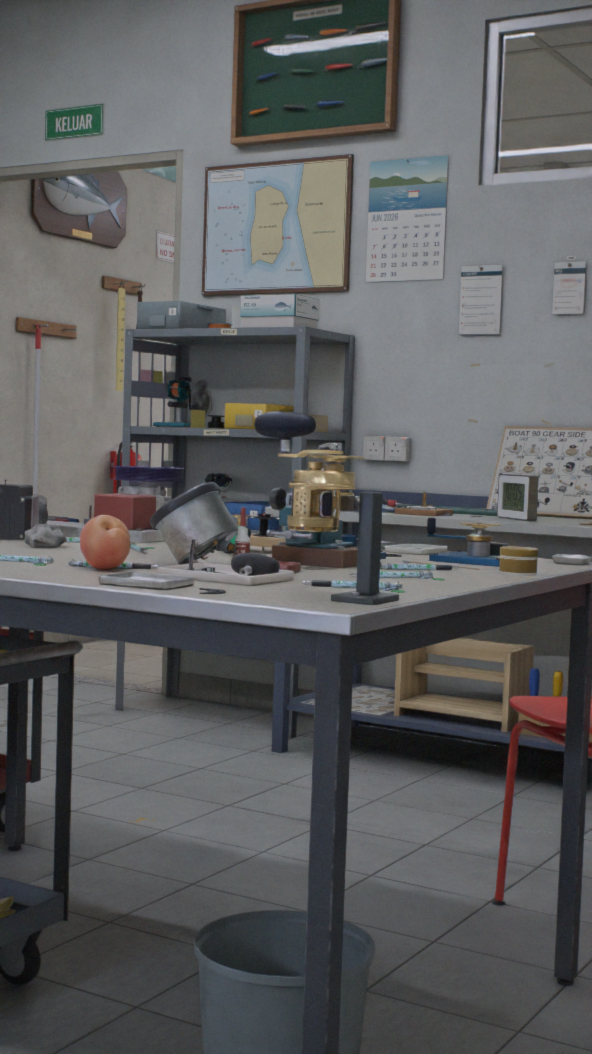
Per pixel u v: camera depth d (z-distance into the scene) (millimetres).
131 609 1779
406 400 4706
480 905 2965
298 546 2274
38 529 2431
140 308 4864
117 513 2668
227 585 1900
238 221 5015
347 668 1668
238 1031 1828
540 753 4486
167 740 4486
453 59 4568
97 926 2756
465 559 2396
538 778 4141
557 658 4459
